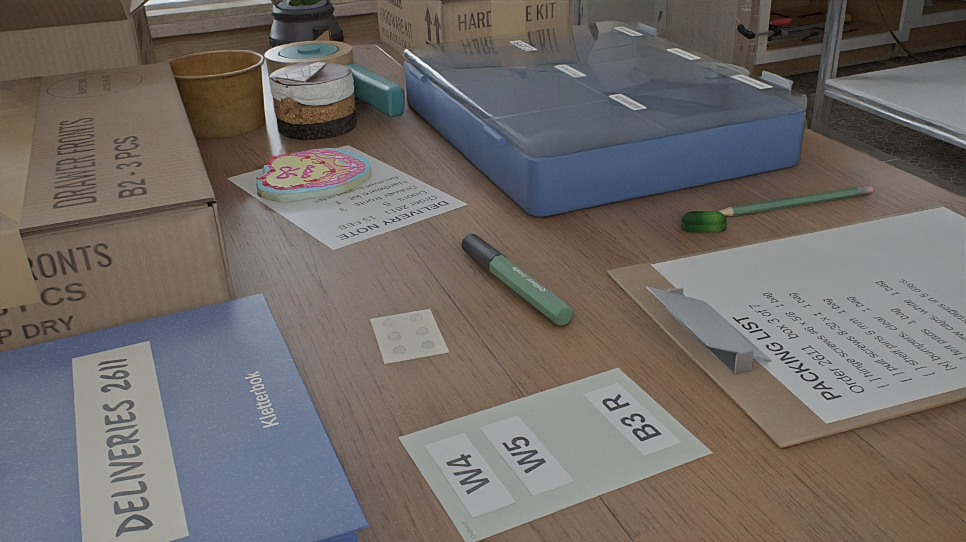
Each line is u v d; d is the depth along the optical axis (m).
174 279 0.651
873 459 0.502
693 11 3.903
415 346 0.620
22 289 0.614
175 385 0.533
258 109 1.041
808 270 0.691
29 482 0.461
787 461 0.503
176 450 0.480
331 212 0.827
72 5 0.927
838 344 0.599
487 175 0.880
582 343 0.618
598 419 0.542
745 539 0.453
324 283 0.708
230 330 0.587
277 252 0.759
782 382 0.564
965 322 0.617
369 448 0.526
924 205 0.795
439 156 0.946
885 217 0.770
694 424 0.535
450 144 0.977
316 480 0.455
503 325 0.642
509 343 0.621
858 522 0.460
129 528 0.429
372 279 0.711
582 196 0.803
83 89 0.893
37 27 0.962
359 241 0.772
